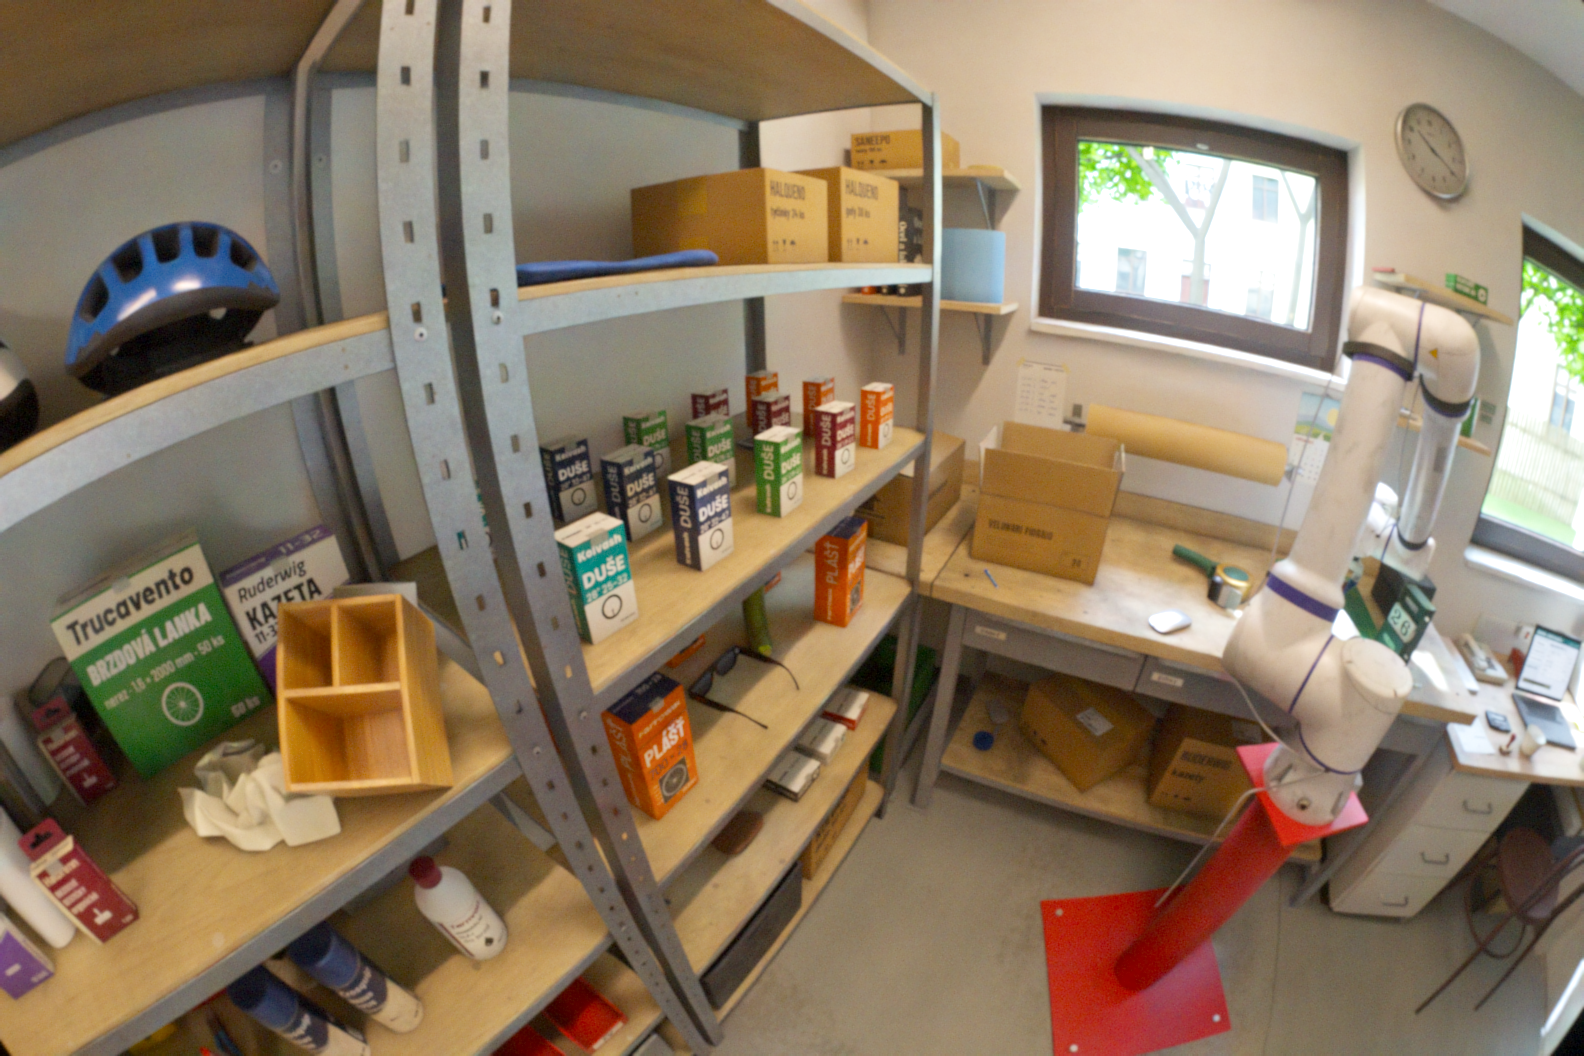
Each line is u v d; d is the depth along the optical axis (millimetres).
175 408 173
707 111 988
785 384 1464
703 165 1026
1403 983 509
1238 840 744
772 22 552
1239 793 1162
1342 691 567
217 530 460
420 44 219
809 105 960
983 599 1235
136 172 258
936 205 943
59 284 215
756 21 547
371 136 503
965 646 2081
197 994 139
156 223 306
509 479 368
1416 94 556
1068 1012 947
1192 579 1228
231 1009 281
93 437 132
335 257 521
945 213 1554
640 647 539
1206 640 1007
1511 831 446
